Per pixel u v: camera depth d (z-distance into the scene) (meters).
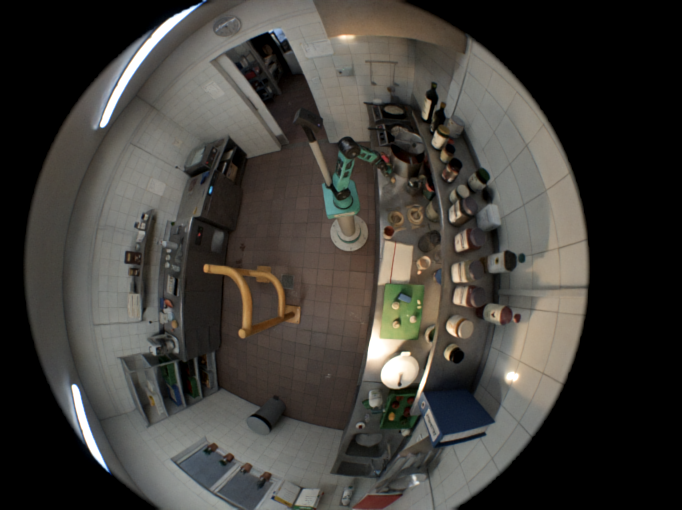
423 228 1.080
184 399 1.703
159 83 0.688
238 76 1.107
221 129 1.984
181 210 2.100
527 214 0.240
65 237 0.458
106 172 0.842
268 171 2.665
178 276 1.876
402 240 1.128
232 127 1.980
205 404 1.973
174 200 2.039
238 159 2.765
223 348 2.624
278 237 2.461
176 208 2.108
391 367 0.909
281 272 2.393
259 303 2.461
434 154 0.622
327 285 2.180
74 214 0.551
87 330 0.738
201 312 2.176
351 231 1.850
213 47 0.515
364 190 2.133
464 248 0.493
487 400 0.294
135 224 1.339
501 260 0.358
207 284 2.292
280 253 2.425
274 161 2.655
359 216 2.128
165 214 1.934
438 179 0.616
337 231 2.057
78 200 0.562
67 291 0.519
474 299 0.407
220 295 2.674
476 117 0.347
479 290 0.402
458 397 0.418
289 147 2.596
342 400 1.935
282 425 1.920
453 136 0.565
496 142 0.294
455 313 0.553
